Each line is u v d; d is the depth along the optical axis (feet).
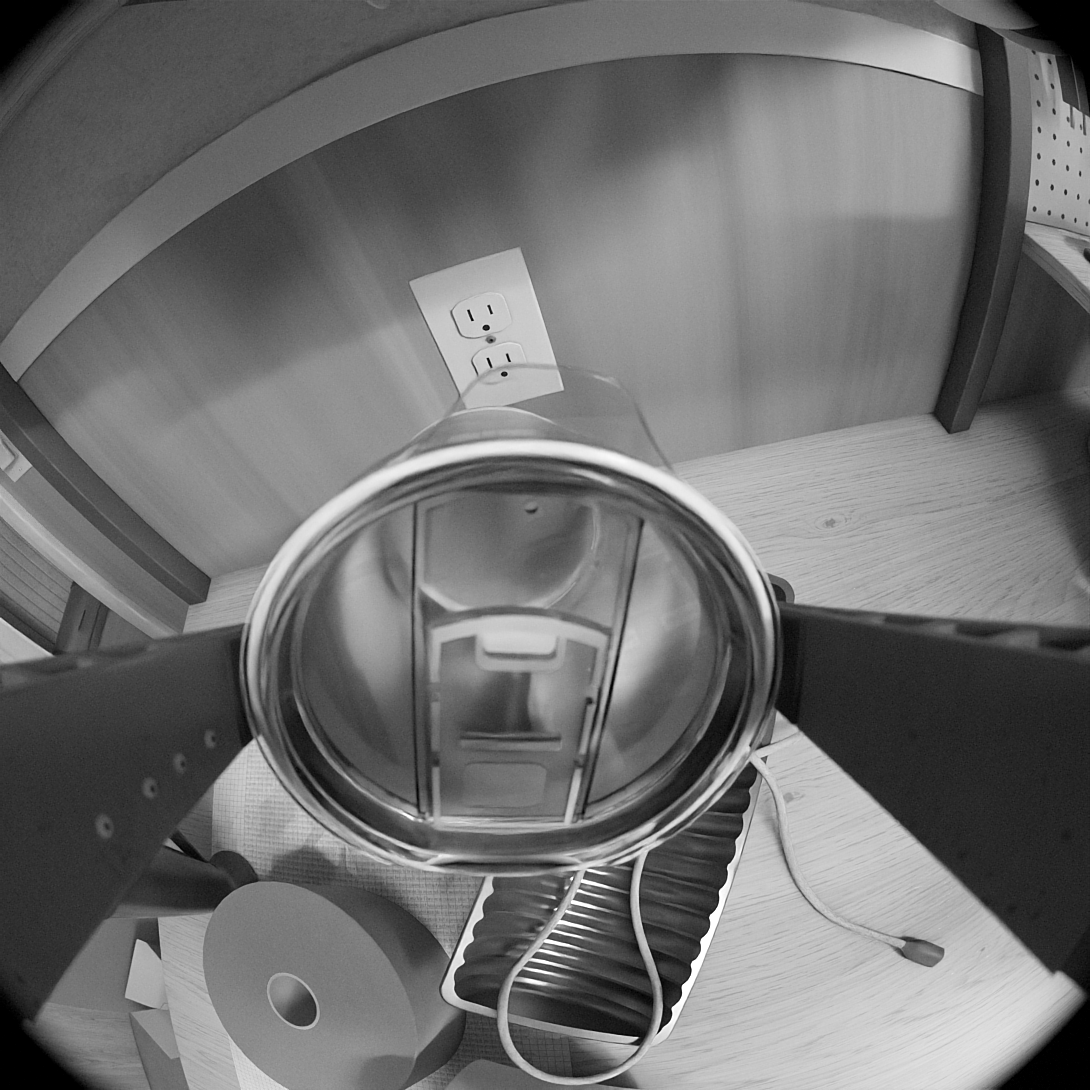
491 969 0.739
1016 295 0.906
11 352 0.754
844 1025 0.538
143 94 0.452
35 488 1.160
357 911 0.774
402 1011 0.606
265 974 0.662
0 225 0.487
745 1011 0.640
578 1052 0.661
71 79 0.316
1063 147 0.431
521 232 0.875
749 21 0.492
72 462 1.069
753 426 1.332
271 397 1.108
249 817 1.119
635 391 1.217
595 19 0.519
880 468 1.246
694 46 0.554
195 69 0.460
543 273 0.952
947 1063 0.324
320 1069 0.519
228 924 0.736
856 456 1.288
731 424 1.323
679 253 0.925
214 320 0.912
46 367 0.849
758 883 0.804
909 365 1.155
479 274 0.936
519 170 0.770
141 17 0.291
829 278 0.958
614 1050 0.650
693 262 0.942
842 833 0.807
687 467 1.412
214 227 0.742
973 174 0.653
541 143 0.729
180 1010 0.744
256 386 1.075
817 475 1.289
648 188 0.809
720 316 1.052
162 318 0.869
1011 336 1.028
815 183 0.772
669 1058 0.611
